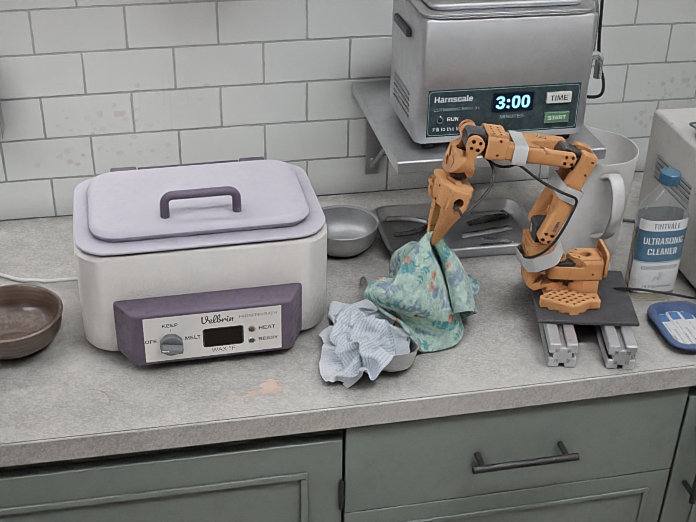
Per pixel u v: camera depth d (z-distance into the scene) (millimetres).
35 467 1389
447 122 1572
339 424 1425
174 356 1461
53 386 1437
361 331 1489
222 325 1452
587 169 1444
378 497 1519
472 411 1462
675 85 1970
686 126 1685
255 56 1776
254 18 1742
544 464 1501
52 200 1835
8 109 1735
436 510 1557
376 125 1677
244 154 1864
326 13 1762
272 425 1402
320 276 1517
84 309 1473
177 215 1457
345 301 1635
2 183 1800
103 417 1383
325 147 1889
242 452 1425
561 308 1532
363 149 1907
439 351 1526
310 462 1459
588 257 1532
